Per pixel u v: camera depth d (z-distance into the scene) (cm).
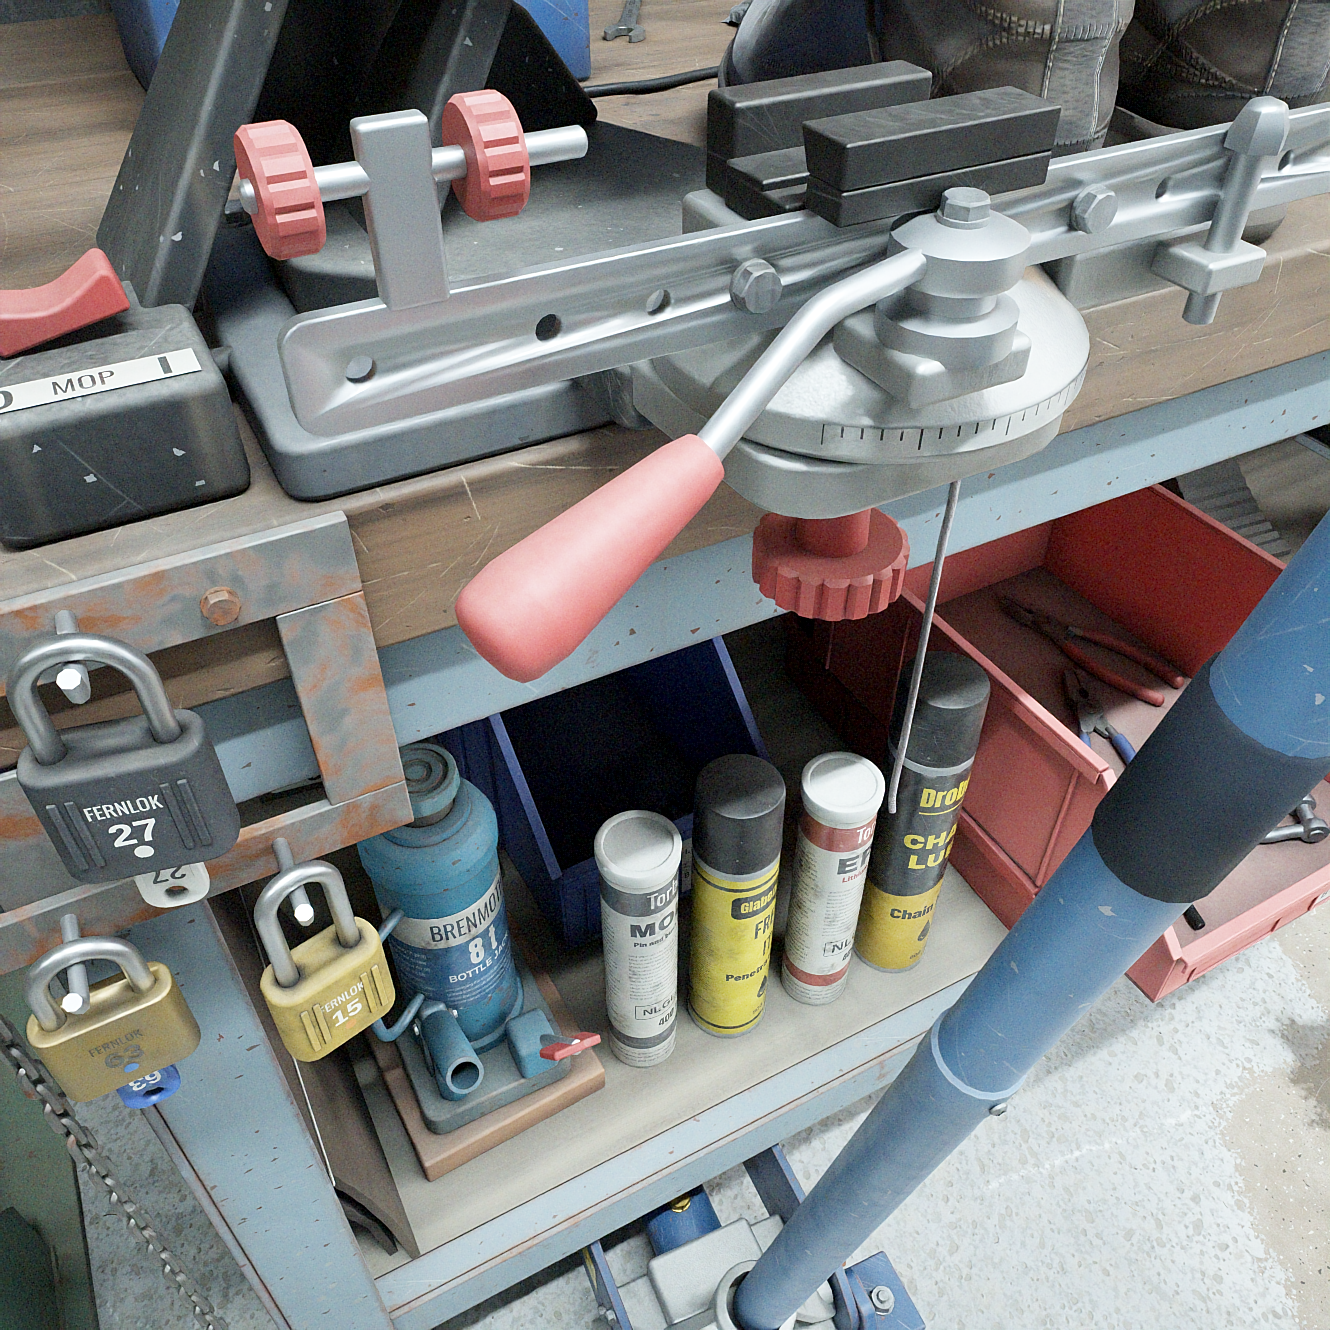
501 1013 86.4
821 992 94.4
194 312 48.7
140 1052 42.5
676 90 72.0
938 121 25.4
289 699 42.6
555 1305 98.9
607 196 45.6
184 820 35.7
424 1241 81.8
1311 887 87.0
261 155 19.9
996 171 26.5
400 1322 79.0
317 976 44.5
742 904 81.6
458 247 41.8
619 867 75.8
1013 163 26.6
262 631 38.9
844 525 37.9
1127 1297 99.4
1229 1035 118.0
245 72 36.7
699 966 88.8
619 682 124.9
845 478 30.7
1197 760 29.5
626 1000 85.4
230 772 43.3
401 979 82.9
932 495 53.0
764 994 92.7
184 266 38.4
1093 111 43.7
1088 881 34.8
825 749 118.0
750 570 50.2
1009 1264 101.4
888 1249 102.4
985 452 32.7
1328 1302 99.1
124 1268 101.2
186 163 37.2
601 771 115.1
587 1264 94.0
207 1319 60.6
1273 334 56.1
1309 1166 107.9
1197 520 106.8
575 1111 89.0
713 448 24.1
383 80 43.7
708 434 24.1
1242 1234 103.3
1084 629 117.6
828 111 28.8
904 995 96.6
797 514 31.5
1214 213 32.5
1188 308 34.2
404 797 45.9
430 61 40.8
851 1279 88.5
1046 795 90.2
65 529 35.7
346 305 22.9
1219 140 31.2
